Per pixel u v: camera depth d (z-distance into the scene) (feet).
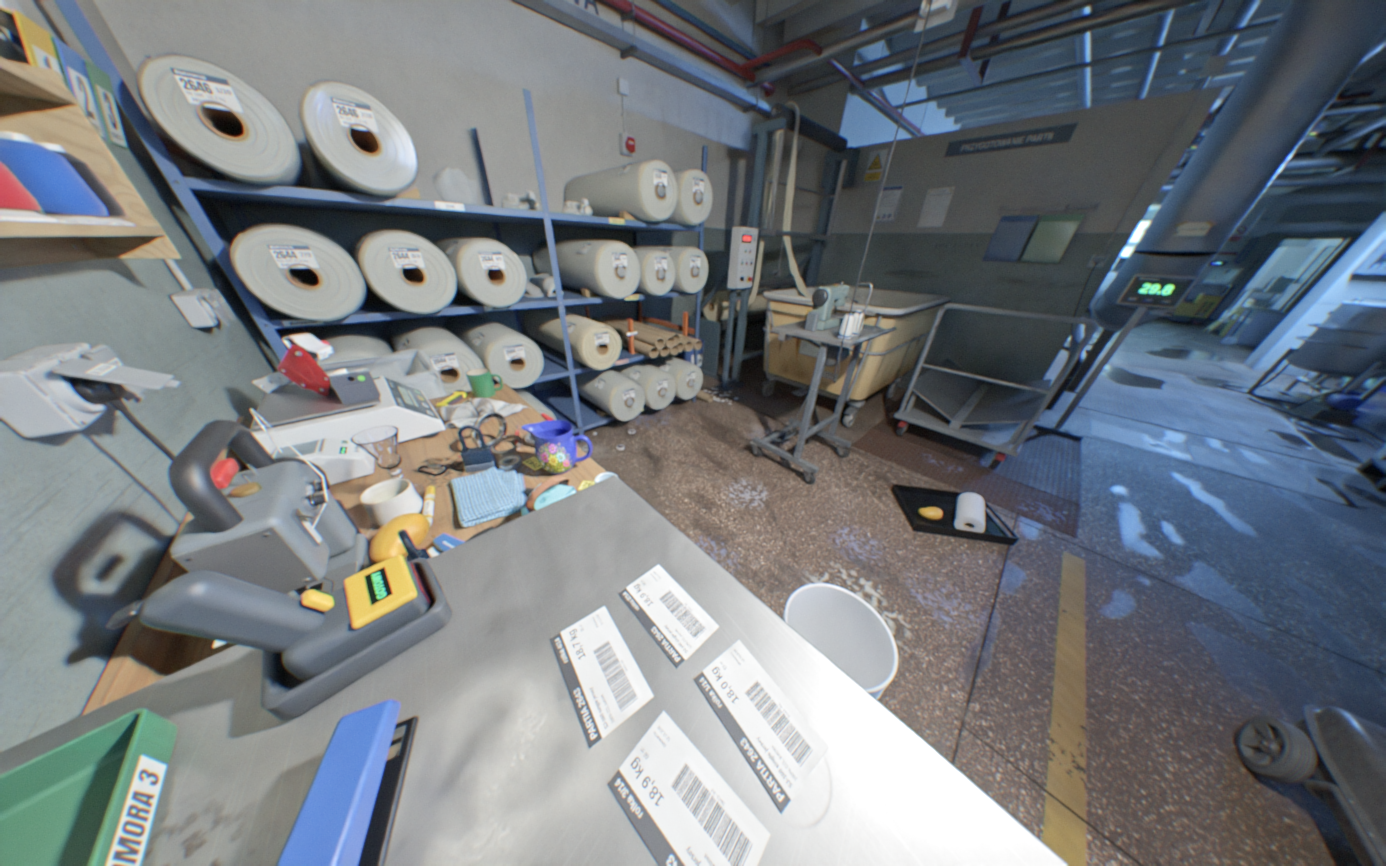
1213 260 29.317
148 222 2.207
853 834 0.743
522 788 0.786
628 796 0.780
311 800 0.642
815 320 5.808
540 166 5.357
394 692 0.944
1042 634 4.299
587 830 0.734
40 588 1.212
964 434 7.468
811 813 0.768
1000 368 10.050
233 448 1.463
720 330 11.459
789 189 8.994
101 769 0.782
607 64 7.802
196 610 0.739
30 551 1.230
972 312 10.098
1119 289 8.563
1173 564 5.386
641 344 8.209
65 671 1.180
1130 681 3.849
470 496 2.403
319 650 0.898
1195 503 6.800
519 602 1.192
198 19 4.493
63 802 0.735
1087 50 9.631
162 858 0.682
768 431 8.876
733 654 1.061
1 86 1.696
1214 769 3.199
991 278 9.556
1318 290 14.714
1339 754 2.832
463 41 6.161
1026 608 4.613
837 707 0.949
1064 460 7.882
